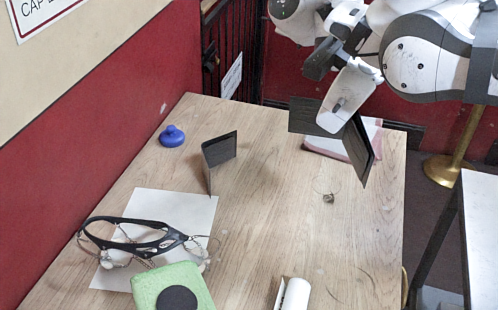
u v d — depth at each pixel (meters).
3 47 0.710
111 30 0.996
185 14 1.372
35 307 0.878
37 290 0.906
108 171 1.111
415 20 0.493
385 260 0.991
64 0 0.823
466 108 2.522
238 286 0.926
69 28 0.856
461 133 2.620
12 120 0.762
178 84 1.430
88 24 0.911
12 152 0.778
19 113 0.775
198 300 0.716
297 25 0.906
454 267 2.099
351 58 0.710
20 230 0.842
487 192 1.335
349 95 0.654
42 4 0.770
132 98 1.152
